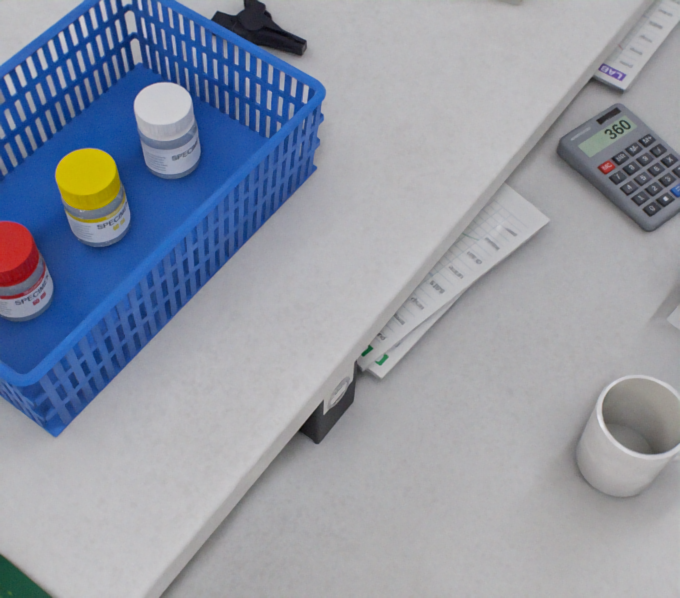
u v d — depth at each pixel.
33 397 0.674
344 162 0.791
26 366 0.686
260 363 0.694
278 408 0.676
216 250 0.709
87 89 0.827
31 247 0.661
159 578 0.616
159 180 0.774
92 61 0.844
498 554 0.881
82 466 0.651
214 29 0.743
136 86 0.826
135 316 0.657
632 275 1.042
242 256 0.742
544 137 1.140
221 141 0.796
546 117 0.824
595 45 0.867
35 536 0.626
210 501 0.640
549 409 0.958
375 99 0.828
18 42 0.854
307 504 0.902
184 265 0.733
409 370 0.977
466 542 0.887
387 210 0.767
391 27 0.873
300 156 0.748
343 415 0.950
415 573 0.871
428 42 0.864
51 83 0.830
